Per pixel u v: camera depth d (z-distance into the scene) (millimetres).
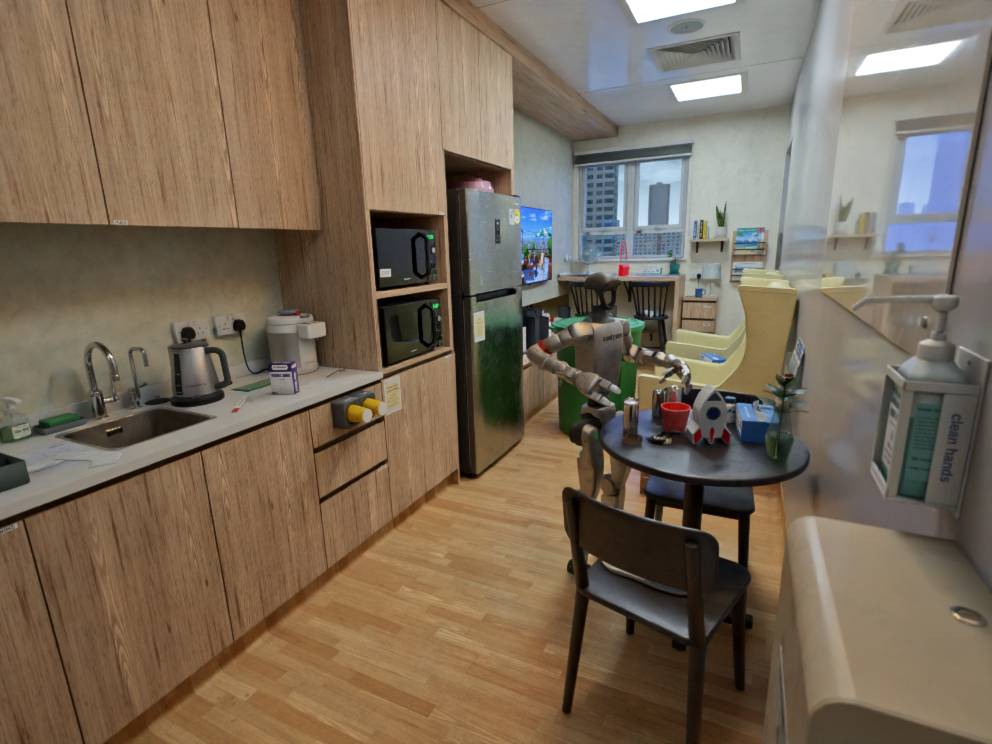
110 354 1694
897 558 590
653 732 1528
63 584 1308
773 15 3126
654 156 5835
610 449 1762
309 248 2401
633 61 3843
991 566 538
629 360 2305
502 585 2214
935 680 426
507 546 2502
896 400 664
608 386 1807
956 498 618
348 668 1796
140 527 1469
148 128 1641
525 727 1556
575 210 6394
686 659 1792
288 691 1709
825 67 2434
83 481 1319
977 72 662
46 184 1416
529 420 4287
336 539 2213
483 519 2758
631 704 1623
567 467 3375
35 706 1274
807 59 3555
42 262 1678
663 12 3031
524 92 4178
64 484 1283
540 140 5276
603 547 1349
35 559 1252
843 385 1379
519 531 2631
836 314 1576
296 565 2017
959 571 564
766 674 1720
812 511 1708
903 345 870
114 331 1886
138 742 1543
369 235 2254
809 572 578
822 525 662
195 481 1609
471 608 2078
